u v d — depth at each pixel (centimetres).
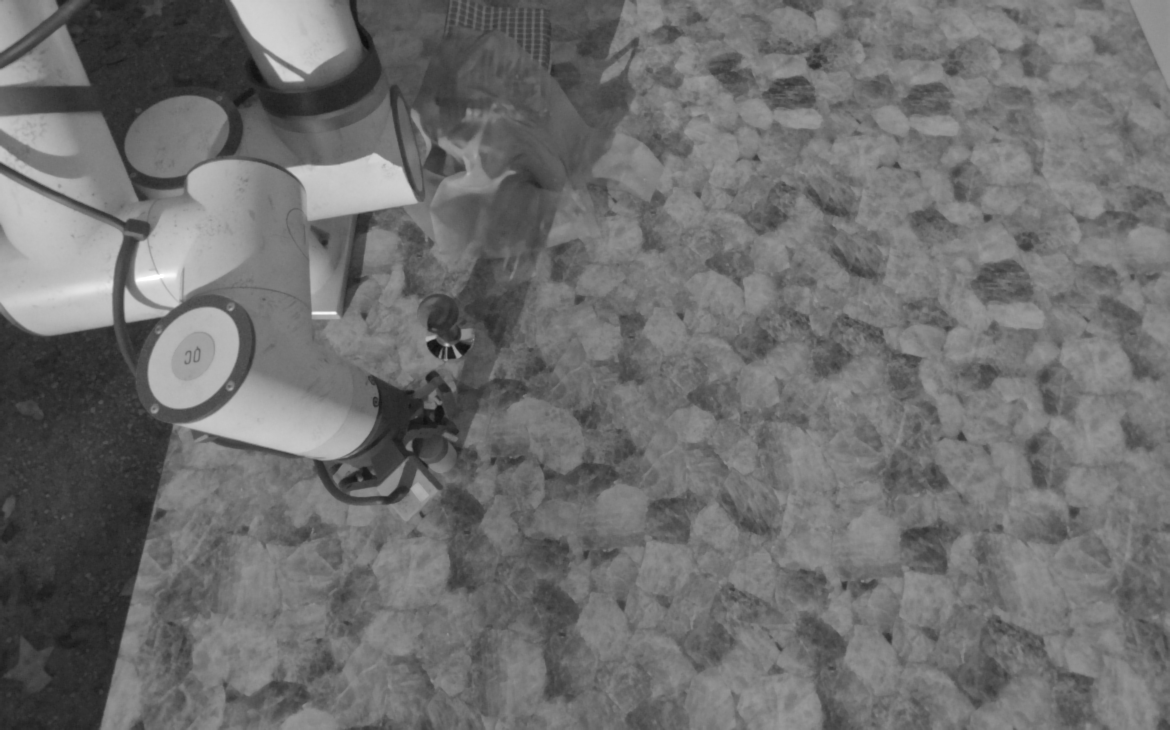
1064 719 60.2
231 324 36.5
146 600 64.4
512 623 63.5
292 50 50.3
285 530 66.9
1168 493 68.0
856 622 63.4
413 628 63.4
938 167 83.9
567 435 70.6
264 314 38.9
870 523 67.0
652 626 63.4
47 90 37.0
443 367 73.7
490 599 64.4
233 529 67.0
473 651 62.6
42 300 40.2
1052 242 79.6
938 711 60.5
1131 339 74.7
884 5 94.9
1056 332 75.0
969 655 62.3
